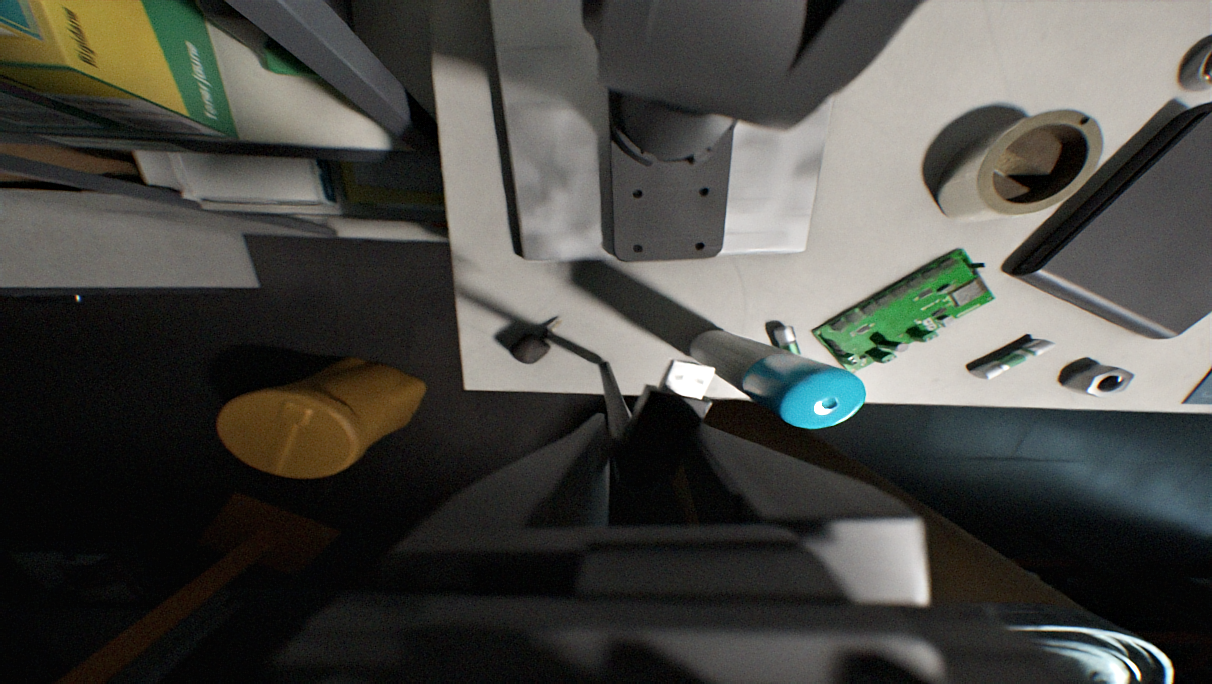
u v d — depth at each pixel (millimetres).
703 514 87
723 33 80
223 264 970
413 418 1290
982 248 235
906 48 190
